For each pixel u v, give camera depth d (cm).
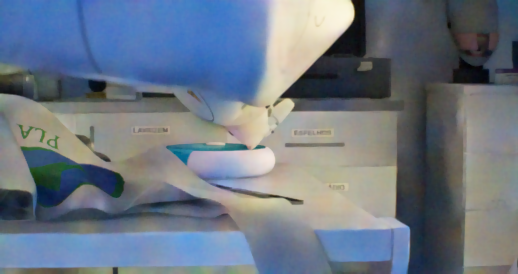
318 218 66.2
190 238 60.9
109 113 259.1
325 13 49.5
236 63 23.2
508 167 273.2
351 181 266.1
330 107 261.9
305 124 263.7
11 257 59.8
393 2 312.6
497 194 273.3
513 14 317.1
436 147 300.2
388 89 269.0
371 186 266.8
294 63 50.0
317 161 264.7
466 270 273.9
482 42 296.1
